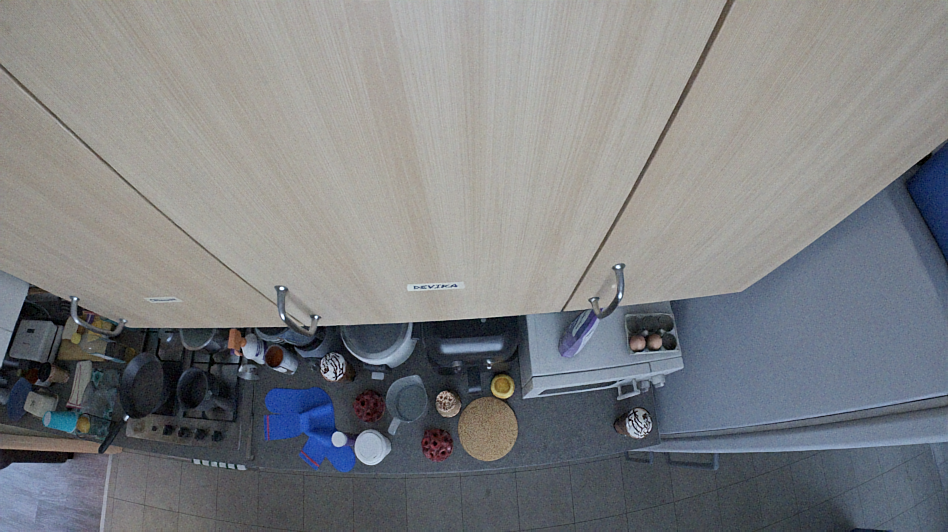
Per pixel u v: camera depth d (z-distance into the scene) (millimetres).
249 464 991
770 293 632
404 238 391
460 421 1067
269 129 236
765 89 223
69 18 128
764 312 651
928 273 312
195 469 1715
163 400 1051
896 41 168
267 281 462
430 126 254
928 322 308
